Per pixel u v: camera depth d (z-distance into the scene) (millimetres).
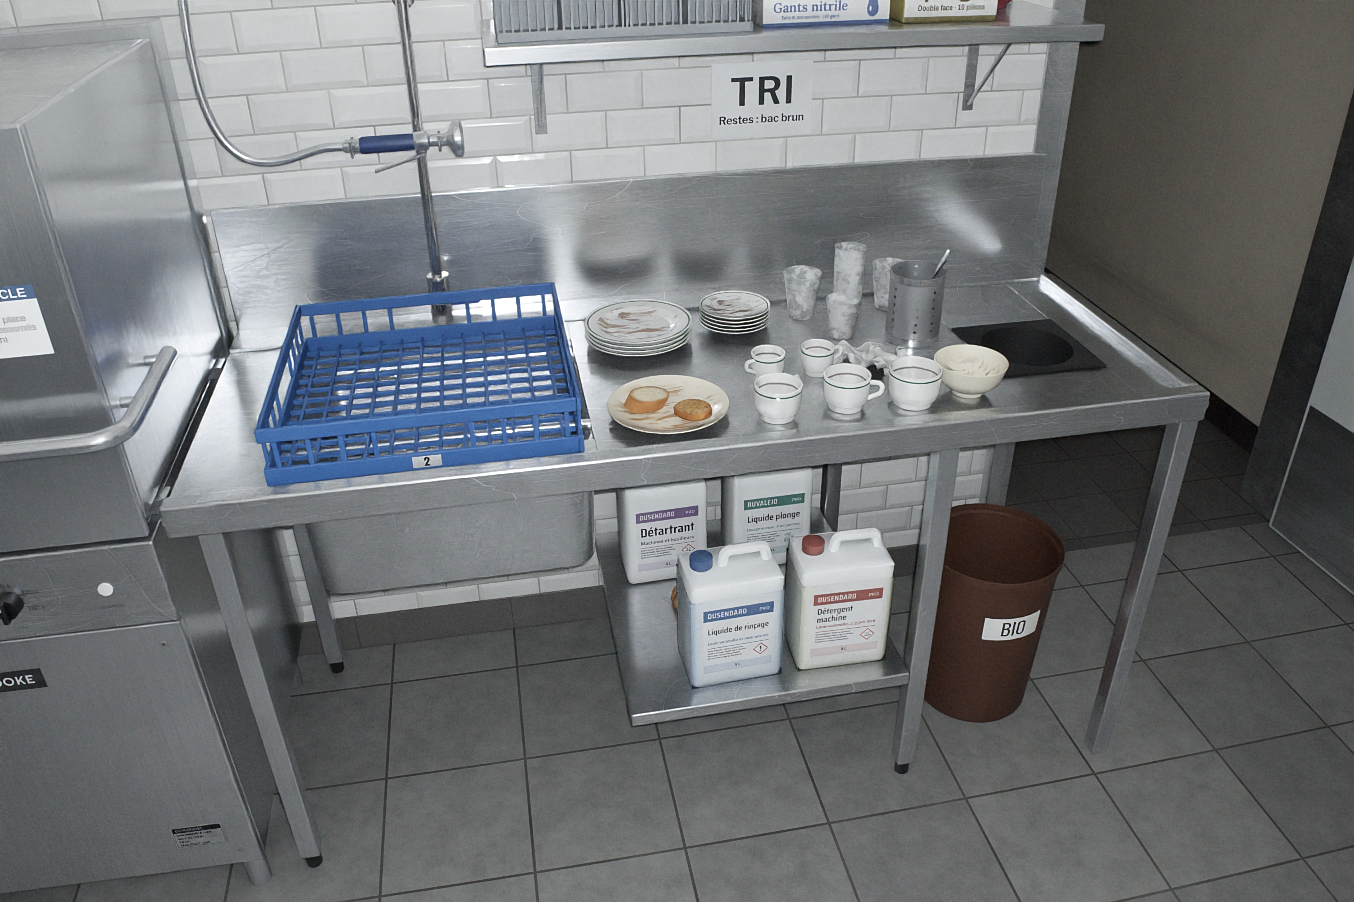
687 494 2223
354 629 2555
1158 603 2695
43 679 1613
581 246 2163
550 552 1832
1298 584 2749
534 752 2289
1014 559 2390
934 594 1969
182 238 1852
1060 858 2024
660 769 2244
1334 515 2711
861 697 2423
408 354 2002
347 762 2265
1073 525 3006
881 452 1729
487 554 1808
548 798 2178
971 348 1875
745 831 2099
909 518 2726
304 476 1614
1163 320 3725
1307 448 2776
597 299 2217
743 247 2233
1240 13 3140
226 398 1868
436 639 2616
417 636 2602
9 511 1467
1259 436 3014
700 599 1921
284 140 1967
